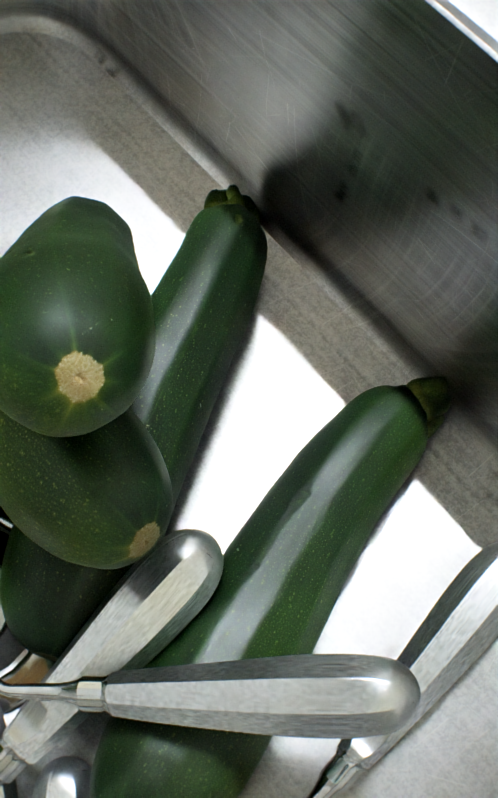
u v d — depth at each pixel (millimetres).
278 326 465
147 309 306
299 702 327
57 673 369
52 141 498
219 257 433
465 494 439
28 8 519
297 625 381
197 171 492
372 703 322
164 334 416
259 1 385
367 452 406
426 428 423
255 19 395
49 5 515
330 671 329
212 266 431
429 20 319
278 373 457
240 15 401
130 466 337
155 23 458
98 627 369
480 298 390
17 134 500
